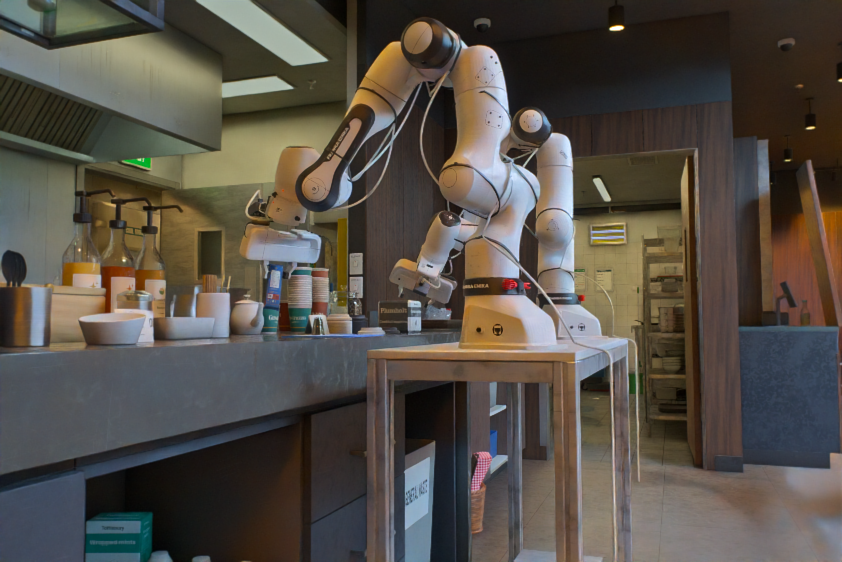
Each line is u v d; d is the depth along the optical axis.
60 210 4.950
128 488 1.616
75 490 0.901
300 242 1.759
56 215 4.917
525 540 3.177
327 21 4.200
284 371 1.346
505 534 3.269
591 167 8.176
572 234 2.215
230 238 5.796
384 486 1.339
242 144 5.990
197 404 1.099
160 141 4.839
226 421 1.169
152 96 4.073
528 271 5.131
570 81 5.108
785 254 9.727
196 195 5.929
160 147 4.837
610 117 5.001
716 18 4.806
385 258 4.236
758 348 4.882
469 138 1.458
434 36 1.485
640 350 10.298
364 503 1.726
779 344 4.840
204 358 1.118
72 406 0.872
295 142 5.823
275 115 5.900
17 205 4.626
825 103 6.815
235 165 6.001
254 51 4.658
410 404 2.557
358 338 1.663
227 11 4.025
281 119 5.879
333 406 1.628
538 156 2.239
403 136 4.573
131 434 0.965
